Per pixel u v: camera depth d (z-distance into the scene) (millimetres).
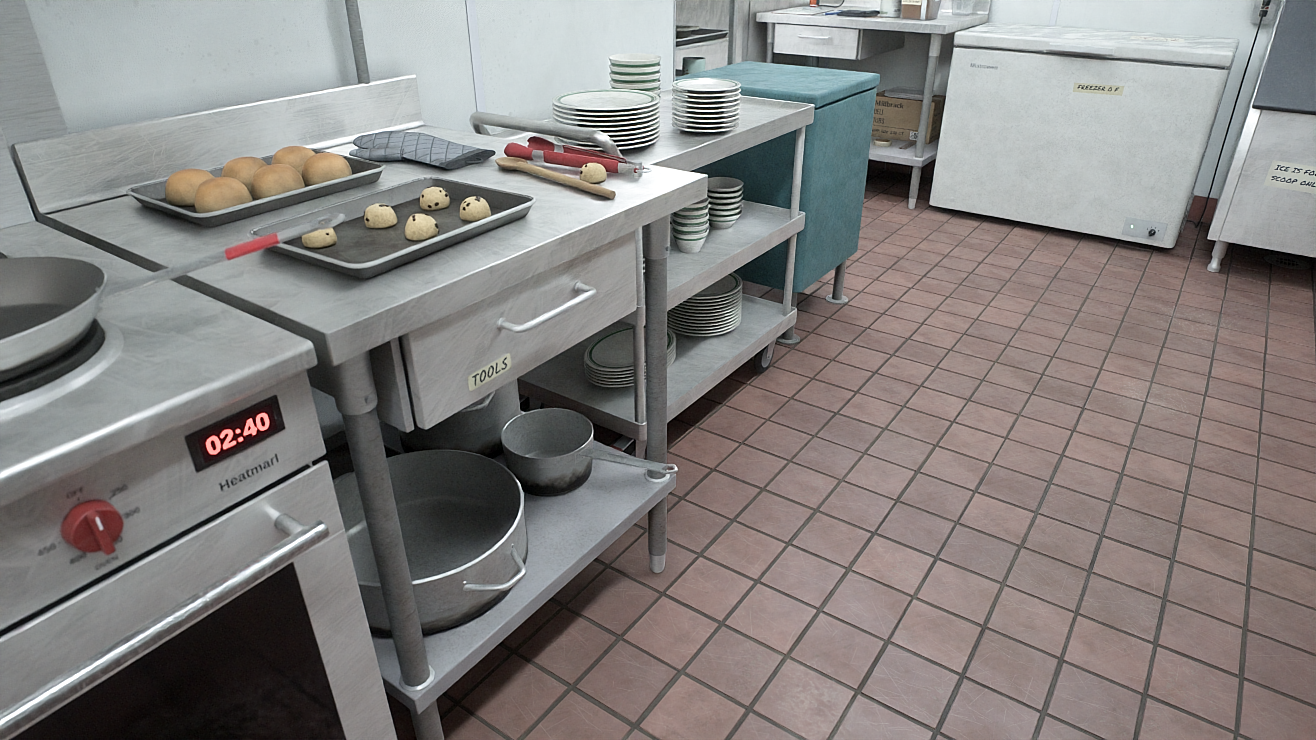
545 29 2061
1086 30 3796
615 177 1390
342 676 1034
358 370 959
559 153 1437
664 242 1434
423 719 1258
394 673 1249
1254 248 3672
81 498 713
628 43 2347
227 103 1462
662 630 1667
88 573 735
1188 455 2214
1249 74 3668
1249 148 3134
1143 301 3140
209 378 769
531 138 1537
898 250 3638
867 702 1508
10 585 683
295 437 882
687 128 2026
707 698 1518
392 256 988
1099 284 3291
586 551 1497
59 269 859
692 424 2363
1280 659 1587
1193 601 1729
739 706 1502
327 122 1591
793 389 2540
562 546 1509
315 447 907
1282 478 2118
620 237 1263
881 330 2912
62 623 724
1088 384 2564
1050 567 1827
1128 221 3600
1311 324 2956
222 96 1451
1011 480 2117
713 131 2004
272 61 1508
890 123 4408
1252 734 1438
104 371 782
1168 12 3752
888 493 2071
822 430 2332
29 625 701
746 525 1965
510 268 1060
